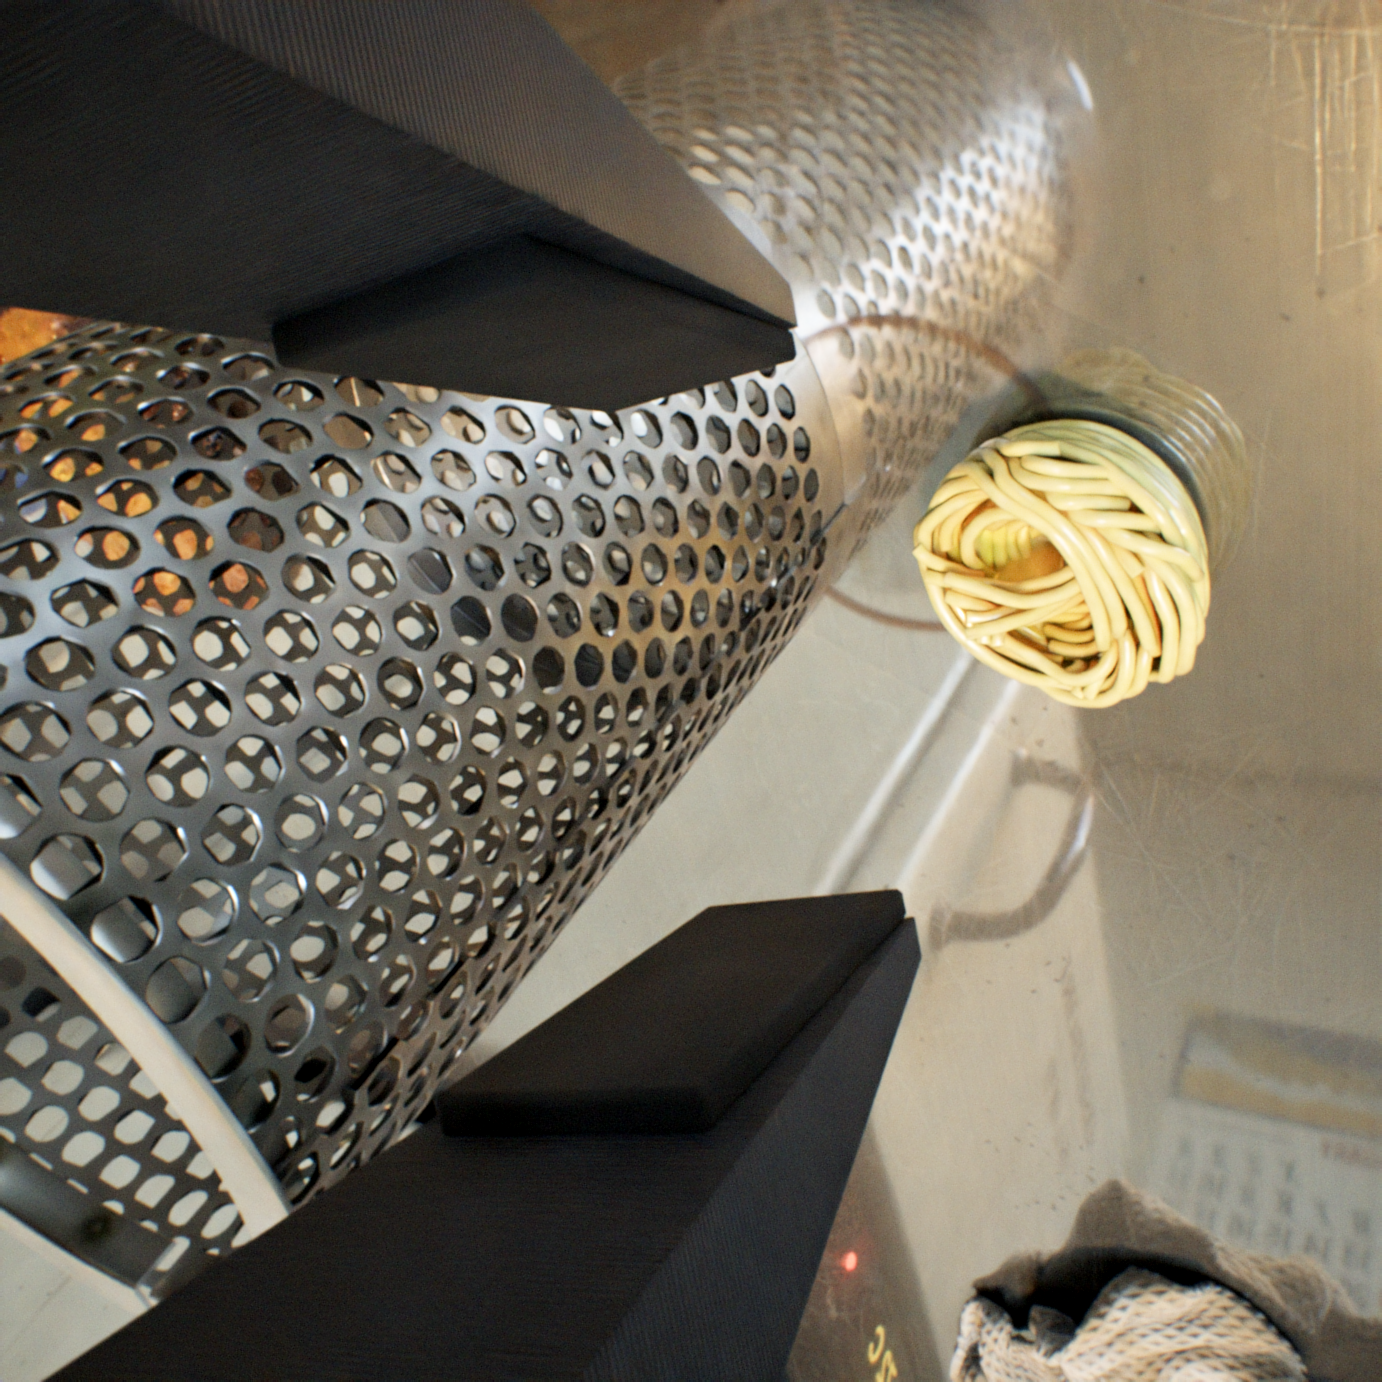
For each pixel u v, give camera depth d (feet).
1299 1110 0.897
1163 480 0.650
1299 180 0.569
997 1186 1.127
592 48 0.694
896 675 0.845
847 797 0.934
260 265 0.165
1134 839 0.828
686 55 0.671
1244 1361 1.031
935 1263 1.253
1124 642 0.679
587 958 1.237
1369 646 0.677
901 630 0.822
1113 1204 1.061
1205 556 0.664
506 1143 0.189
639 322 0.207
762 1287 0.167
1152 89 0.576
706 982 0.228
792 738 0.927
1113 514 0.620
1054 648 0.727
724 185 0.703
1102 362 0.658
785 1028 0.205
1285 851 0.777
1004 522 0.690
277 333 0.190
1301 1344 1.048
